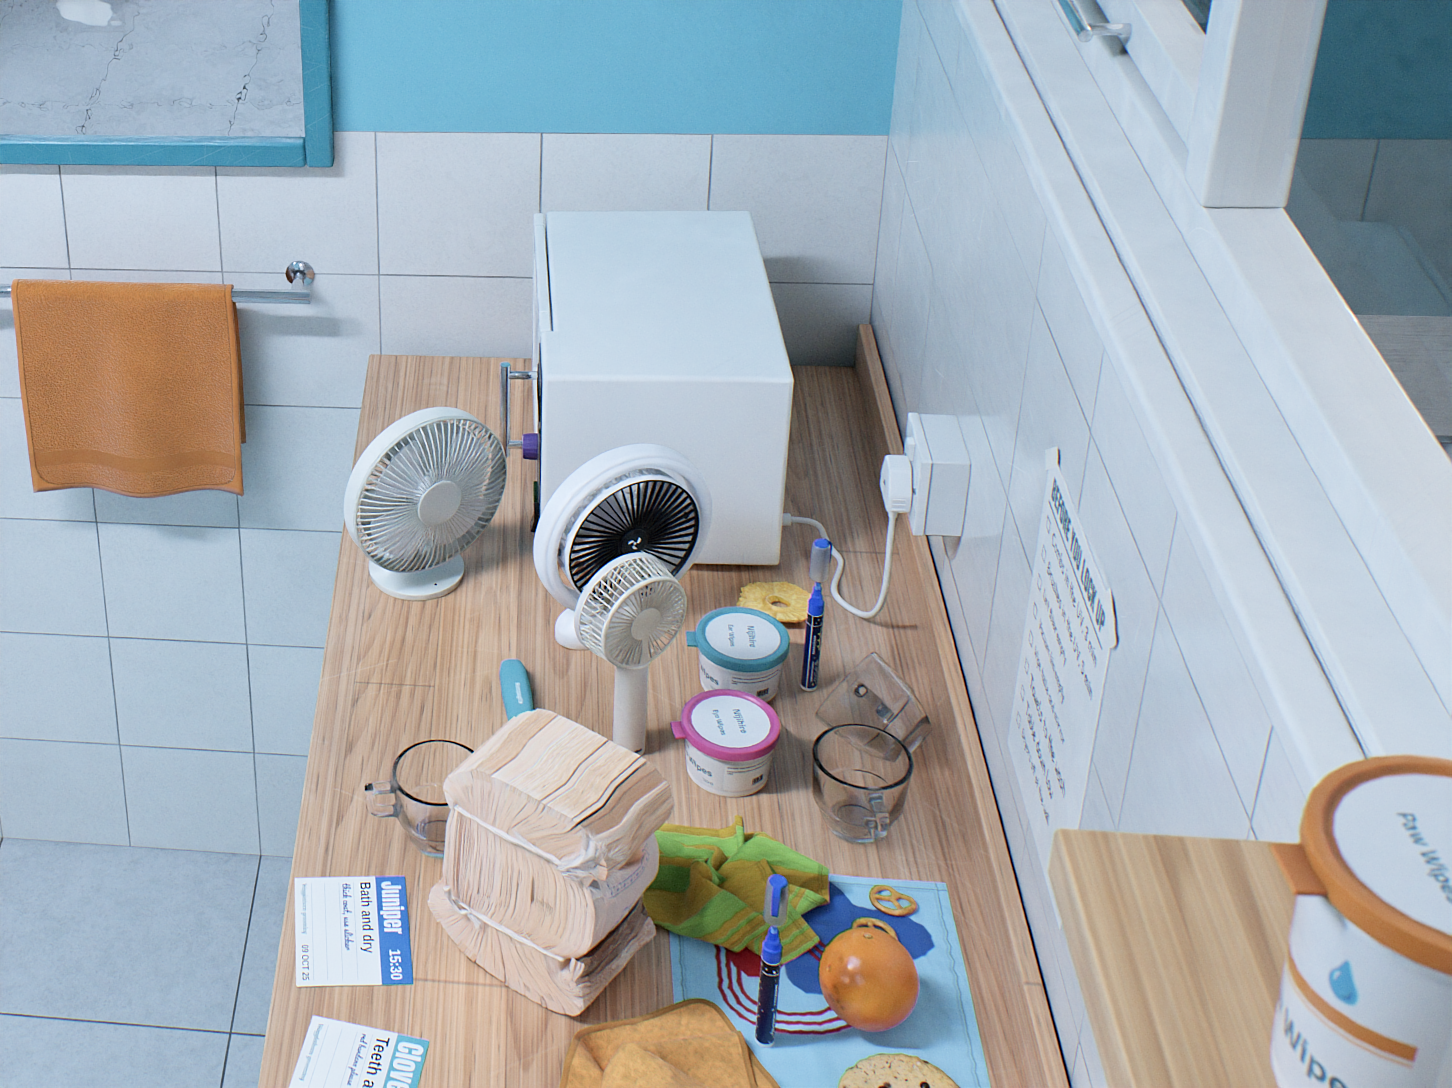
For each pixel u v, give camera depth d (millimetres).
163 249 2647
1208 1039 744
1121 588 1430
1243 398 1255
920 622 2070
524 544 2262
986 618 1856
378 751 1989
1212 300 1357
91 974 2925
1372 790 700
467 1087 1641
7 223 2667
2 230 2673
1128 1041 746
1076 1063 1529
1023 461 1723
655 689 2040
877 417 2351
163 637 2942
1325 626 1067
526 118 2482
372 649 2123
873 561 2195
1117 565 1440
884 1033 1658
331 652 2123
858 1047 1648
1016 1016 1638
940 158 2102
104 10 2492
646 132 2465
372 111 2510
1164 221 1455
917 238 2224
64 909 3037
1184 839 829
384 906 1813
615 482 2061
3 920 3026
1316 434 1183
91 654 2978
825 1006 1685
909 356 2261
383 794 1937
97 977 2920
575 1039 1642
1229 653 1205
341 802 1931
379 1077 1654
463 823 1697
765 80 2411
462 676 2077
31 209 2651
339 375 2692
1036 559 1665
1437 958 640
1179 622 1300
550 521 2028
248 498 2806
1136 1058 739
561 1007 1692
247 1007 2855
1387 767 707
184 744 3029
